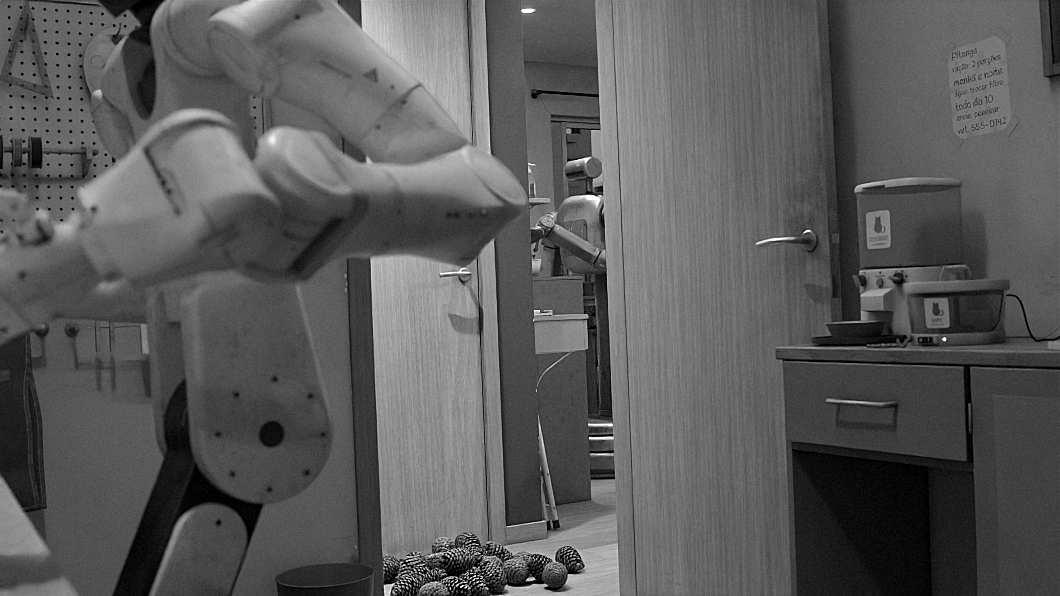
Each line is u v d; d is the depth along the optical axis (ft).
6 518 2.883
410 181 3.072
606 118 10.989
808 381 7.126
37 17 7.917
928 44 7.985
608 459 18.448
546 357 16.251
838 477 7.567
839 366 6.886
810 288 8.393
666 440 10.030
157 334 4.273
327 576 8.862
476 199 3.348
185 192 2.399
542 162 23.506
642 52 10.168
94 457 8.107
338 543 9.047
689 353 9.703
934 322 6.574
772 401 8.796
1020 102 7.335
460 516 13.397
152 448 8.322
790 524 7.385
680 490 9.869
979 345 6.455
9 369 7.560
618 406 10.958
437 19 13.441
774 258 8.728
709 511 9.522
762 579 8.951
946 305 6.516
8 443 7.535
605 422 18.769
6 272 2.308
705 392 9.526
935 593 7.989
